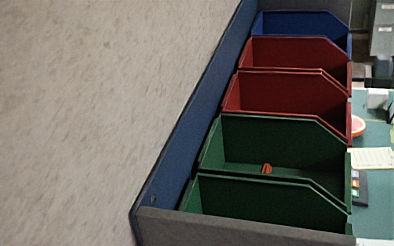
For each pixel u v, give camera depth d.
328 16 0.929
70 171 0.314
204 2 0.602
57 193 0.301
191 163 0.571
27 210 0.272
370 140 1.630
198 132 0.592
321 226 0.547
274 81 0.750
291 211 0.546
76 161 0.320
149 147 0.450
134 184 0.421
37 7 0.268
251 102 0.787
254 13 0.937
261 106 0.786
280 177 0.535
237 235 0.385
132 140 0.409
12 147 0.255
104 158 0.360
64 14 0.295
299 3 0.943
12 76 0.251
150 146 0.452
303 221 0.550
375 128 1.683
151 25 0.434
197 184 0.556
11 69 0.250
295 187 0.522
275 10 0.955
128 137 0.401
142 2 0.410
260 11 0.977
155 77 0.452
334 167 0.656
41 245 0.288
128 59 0.390
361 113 1.770
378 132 1.662
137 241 0.431
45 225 0.291
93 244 0.353
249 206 0.561
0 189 0.249
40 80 0.275
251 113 0.653
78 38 0.312
